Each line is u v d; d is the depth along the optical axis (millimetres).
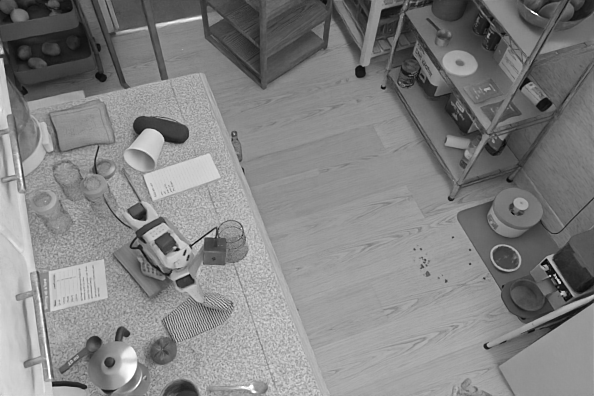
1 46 973
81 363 1204
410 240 2407
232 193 1444
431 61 2523
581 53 1831
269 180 2548
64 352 1216
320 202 2494
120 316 1261
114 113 1569
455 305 2257
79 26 2804
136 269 1306
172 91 1621
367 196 2520
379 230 2428
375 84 2885
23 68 2719
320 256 2351
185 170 1467
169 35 3019
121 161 1484
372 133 2714
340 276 2305
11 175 835
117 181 1451
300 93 2836
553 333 1706
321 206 2483
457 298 2273
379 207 2490
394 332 2188
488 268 2342
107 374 1037
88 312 1264
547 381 1817
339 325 2195
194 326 1247
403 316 2224
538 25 1792
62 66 2647
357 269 2325
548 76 2198
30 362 693
